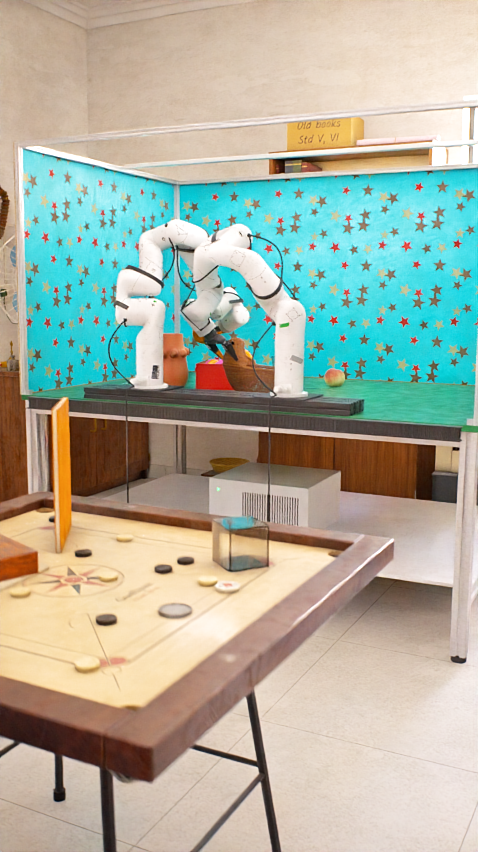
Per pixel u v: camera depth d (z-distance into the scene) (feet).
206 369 11.134
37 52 15.422
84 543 5.396
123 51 16.311
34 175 10.424
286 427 8.890
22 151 10.194
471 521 8.302
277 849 5.340
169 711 3.068
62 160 10.891
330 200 12.425
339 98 14.526
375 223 12.180
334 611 4.380
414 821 5.941
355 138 13.864
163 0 15.573
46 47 15.629
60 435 5.209
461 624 8.483
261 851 5.611
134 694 3.346
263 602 4.372
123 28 16.245
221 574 4.811
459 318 11.843
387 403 9.818
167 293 13.497
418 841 5.717
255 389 10.473
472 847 5.650
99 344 11.927
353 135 13.758
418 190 11.851
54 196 10.801
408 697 7.819
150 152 16.336
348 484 13.993
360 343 12.518
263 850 5.621
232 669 3.421
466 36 13.456
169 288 13.542
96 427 15.445
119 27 16.281
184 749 3.027
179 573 4.823
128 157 16.572
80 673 3.529
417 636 9.241
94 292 11.731
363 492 13.892
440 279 11.885
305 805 6.132
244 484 10.374
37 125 15.582
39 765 6.634
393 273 12.164
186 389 9.948
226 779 6.465
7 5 14.643
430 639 9.160
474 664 8.529
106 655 3.710
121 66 16.375
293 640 3.896
